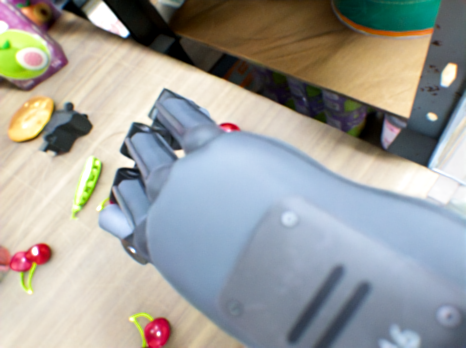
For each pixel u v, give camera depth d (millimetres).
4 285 398
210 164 77
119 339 321
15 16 465
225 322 74
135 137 118
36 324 360
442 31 208
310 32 411
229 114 391
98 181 417
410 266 55
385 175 301
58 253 391
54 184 442
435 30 211
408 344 53
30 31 487
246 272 67
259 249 66
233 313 70
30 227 424
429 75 248
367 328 56
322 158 329
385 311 55
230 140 79
